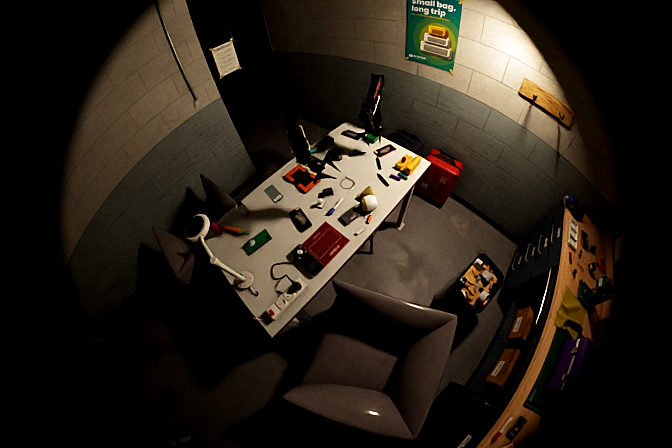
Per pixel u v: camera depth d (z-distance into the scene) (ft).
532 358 1.817
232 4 5.855
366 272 5.748
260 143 9.237
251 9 13.023
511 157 4.181
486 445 1.164
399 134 6.089
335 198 3.802
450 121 4.953
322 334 3.719
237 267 3.202
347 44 5.163
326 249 3.275
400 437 1.868
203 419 3.301
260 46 17.207
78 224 2.505
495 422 1.449
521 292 3.912
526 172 4.045
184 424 3.020
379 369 3.101
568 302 2.002
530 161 3.769
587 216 2.798
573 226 2.725
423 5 2.872
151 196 4.656
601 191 2.226
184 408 3.383
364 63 5.399
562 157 2.912
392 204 3.655
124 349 4.071
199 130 5.001
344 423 2.087
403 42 4.065
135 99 2.829
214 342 4.752
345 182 3.987
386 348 3.318
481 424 1.652
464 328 4.610
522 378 1.771
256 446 3.037
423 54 3.990
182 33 2.722
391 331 3.159
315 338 4.869
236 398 3.873
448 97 4.467
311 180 4.049
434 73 4.223
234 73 11.356
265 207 3.811
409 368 2.708
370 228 3.436
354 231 3.427
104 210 3.298
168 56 2.874
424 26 3.337
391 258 5.908
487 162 4.896
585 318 1.710
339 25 4.702
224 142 5.976
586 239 2.502
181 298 5.458
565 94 2.006
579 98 1.750
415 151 5.818
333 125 8.864
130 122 3.042
